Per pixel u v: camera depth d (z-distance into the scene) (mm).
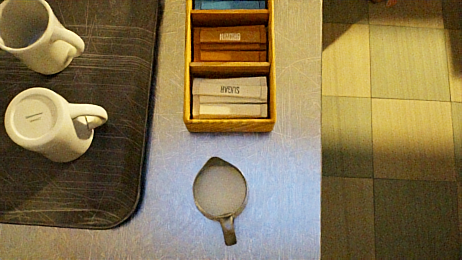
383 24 1612
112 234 551
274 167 572
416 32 1604
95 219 543
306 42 617
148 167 572
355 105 1534
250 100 565
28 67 578
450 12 1625
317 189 565
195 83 567
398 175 1473
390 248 1414
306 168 572
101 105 590
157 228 553
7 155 573
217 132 584
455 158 1487
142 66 597
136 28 618
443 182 1467
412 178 1470
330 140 1503
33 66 564
